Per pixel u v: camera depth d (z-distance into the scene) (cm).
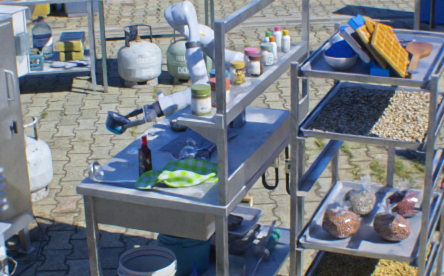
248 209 419.1
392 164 365.7
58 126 645.3
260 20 932.1
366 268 351.2
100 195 329.2
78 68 705.1
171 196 320.8
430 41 339.8
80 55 724.3
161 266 370.4
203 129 305.2
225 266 322.0
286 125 369.5
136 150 363.5
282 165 565.7
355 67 311.5
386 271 348.1
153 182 324.2
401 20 920.7
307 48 387.4
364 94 341.8
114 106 683.3
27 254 461.8
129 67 714.3
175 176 328.2
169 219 326.8
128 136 621.7
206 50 361.0
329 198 361.1
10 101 426.8
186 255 377.4
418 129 309.7
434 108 288.3
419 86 288.8
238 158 352.5
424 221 303.7
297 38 858.6
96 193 329.5
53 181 551.7
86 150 599.1
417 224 341.3
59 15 984.8
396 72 296.4
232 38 865.2
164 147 365.1
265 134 376.5
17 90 430.6
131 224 334.1
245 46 836.5
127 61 713.1
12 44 421.9
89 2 683.4
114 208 334.4
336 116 324.3
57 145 609.4
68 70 702.2
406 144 297.9
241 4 1005.9
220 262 321.9
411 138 302.9
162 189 326.8
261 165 343.8
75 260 455.5
